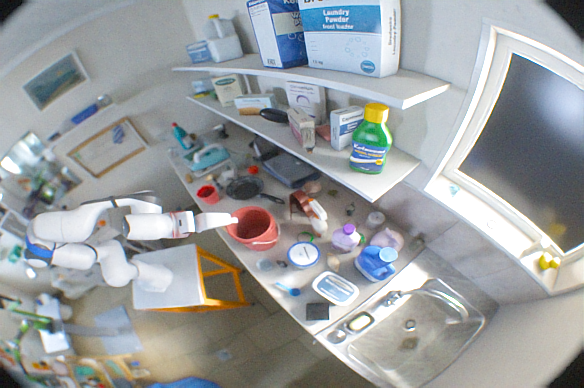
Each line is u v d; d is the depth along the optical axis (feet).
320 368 3.315
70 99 2.483
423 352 1.882
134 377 2.805
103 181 4.386
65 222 1.155
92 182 4.162
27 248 0.879
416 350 2.006
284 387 2.975
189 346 3.945
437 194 1.897
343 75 1.091
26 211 2.575
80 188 3.987
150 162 5.023
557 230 0.927
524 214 1.322
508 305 1.394
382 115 1.202
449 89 1.051
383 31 0.721
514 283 1.269
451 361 1.239
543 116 0.697
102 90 2.884
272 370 3.392
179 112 4.538
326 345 1.843
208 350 3.870
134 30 2.232
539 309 0.776
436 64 0.968
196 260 3.111
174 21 2.553
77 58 1.895
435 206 1.962
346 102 2.032
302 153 2.048
